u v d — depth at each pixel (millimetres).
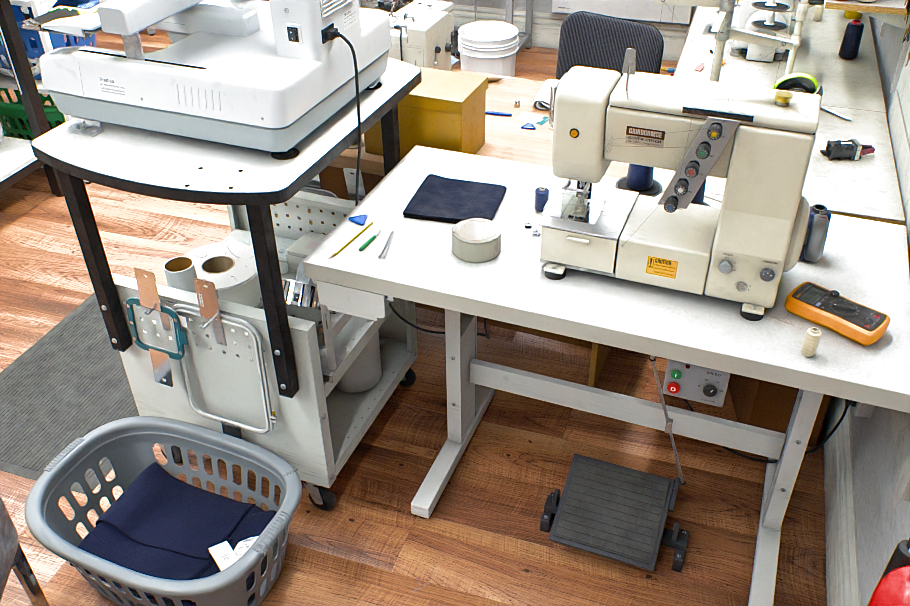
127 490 2104
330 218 2403
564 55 3038
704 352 1547
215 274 2212
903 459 1597
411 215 1929
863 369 1496
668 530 2103
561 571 2085
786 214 1517
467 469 2360
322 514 2236
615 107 1541
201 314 1936
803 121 1436
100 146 1758
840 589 1898
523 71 4791
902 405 1459
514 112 2582
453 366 2203
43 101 4049
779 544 2076
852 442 2146
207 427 2213
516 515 2227
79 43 3575
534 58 4956
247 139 1671
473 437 2460
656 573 2078
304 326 1882
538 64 4877
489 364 2259
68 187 1832
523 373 2228
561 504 2130
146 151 1737
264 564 2106
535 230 1869
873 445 1924
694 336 1575
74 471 2057
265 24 1868
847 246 1822
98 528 2027
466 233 1834
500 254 1808
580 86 1558
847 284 1707
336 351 2109
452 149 2250
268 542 1826
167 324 2031
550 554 2126
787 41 1623
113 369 2714
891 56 2613
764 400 2331
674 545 2075
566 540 2076
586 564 2101
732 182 1524
